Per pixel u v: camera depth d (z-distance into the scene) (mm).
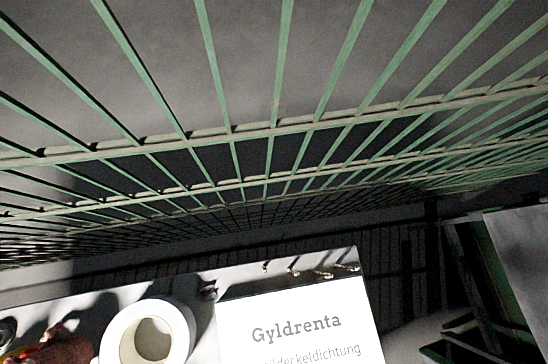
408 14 1638
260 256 1315
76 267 1285
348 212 1297
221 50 1560
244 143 1441
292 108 1493
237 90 1509
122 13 1590
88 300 452
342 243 1339
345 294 433
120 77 1505
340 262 475
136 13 1593
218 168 1407
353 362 413
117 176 1384
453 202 1399
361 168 500
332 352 415
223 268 468
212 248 1318
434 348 1251
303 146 362
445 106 306
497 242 852
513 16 1638
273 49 1571
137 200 477
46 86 1479
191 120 1462
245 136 292
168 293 457
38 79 1486
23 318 446
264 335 417
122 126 249
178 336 400
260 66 1545
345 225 1359
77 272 1281
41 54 163
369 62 1567
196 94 1497
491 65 253
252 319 421
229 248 1320
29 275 1275
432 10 178
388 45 1593
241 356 410
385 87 1535
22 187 1361
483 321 996
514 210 787
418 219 1375
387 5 1649
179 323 403
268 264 471
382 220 1369
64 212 469
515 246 803
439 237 1358
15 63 1500
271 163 1421
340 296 432
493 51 1592
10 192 362
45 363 361
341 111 302
